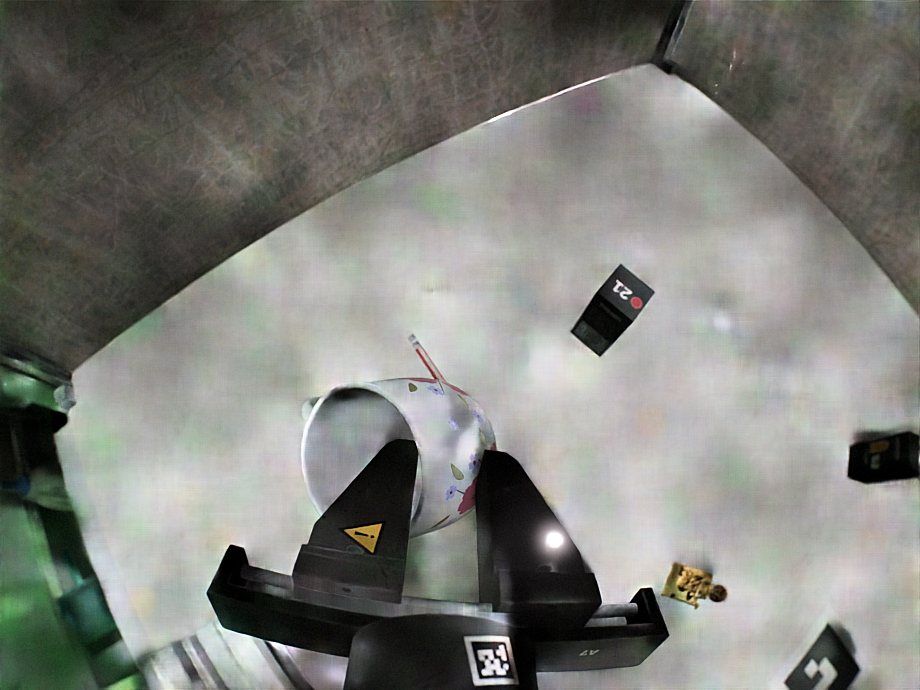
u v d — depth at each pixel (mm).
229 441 327
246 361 355
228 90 257
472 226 409
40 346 295
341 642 108
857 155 366
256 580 116
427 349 360
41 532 958
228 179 323
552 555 139
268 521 303
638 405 341
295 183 378
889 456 262
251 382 347
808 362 355
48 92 169
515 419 338
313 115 327
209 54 225
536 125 470
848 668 234
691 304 379
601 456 325
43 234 231
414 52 330
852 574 269
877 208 375
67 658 777
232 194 339
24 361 276
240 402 340
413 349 360
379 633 96
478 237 404
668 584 279
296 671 249
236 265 393
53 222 232
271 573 118
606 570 290
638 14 435
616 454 326
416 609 113
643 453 326
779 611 264
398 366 355
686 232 413
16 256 224
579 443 330
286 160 349
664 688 247
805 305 382
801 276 396
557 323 370
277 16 233
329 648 111
